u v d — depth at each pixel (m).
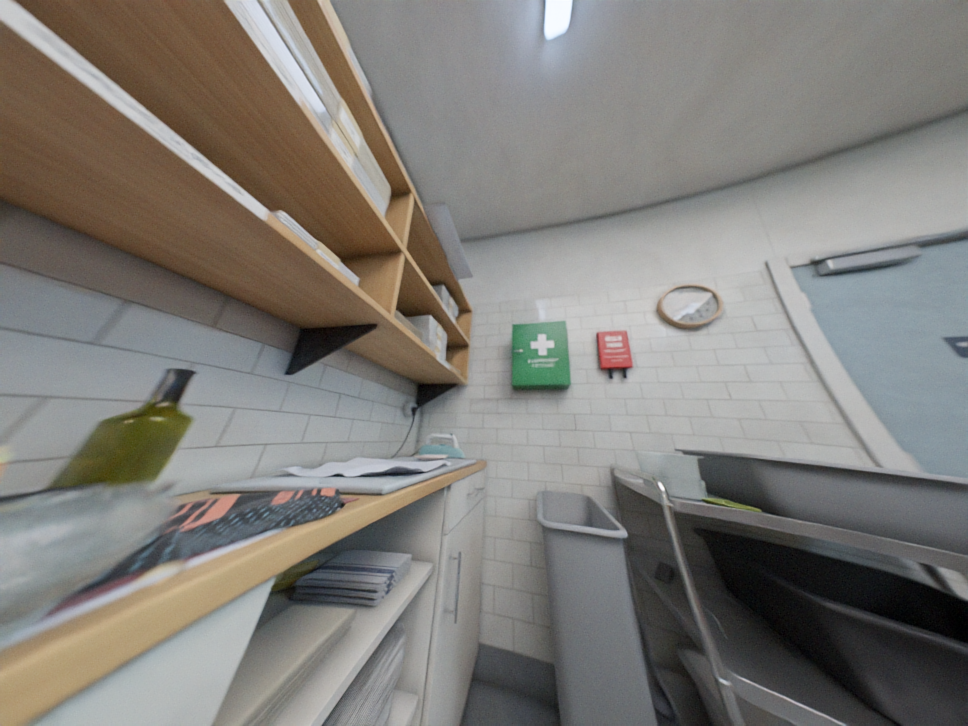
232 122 0.572
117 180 0.410
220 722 0.395
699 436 1.260
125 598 0.231
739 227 1.587
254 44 0.476
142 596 0.229
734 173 1.633
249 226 0.448
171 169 0.380
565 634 0.711
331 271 0.550
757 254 1.509
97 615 0.217
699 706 0.959
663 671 1.024
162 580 0.247
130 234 0.503
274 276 0.572
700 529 1.055
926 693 0.665
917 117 1.536
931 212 1.419
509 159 1.508
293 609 0.564
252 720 0.392
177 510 0.417
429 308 1.203
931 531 0.726
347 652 0.494
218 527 0.334
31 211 0.489
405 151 1.500
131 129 0.347
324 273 0.549
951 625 0.916
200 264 0.558
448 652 0.811
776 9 1.162
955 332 1.245
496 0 1.080
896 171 1.515
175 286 0.595
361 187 0.666
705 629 0.655
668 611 1.096
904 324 1.279
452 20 1.118
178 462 0.591
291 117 0.545
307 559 0.824
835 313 1.335
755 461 0.807
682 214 1.703
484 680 1.152
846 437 1.178
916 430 1.158
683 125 1.403
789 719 0.614
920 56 1.351
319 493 0.430
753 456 0.795
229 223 0.448
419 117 1.362
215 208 0.425
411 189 0.934
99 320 0.521
